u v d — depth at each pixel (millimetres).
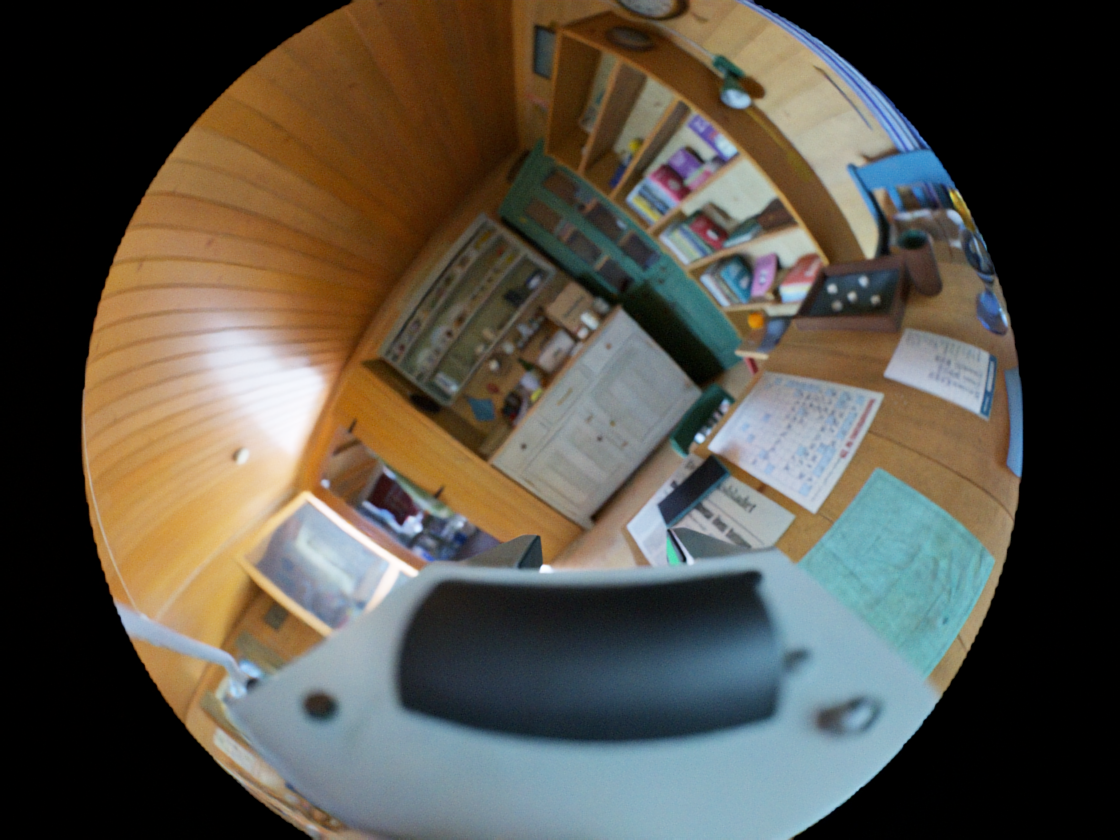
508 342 2142
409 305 1796
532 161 1338
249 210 489
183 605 771
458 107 899
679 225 1282
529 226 1702
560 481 1956
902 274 232
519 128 1424
